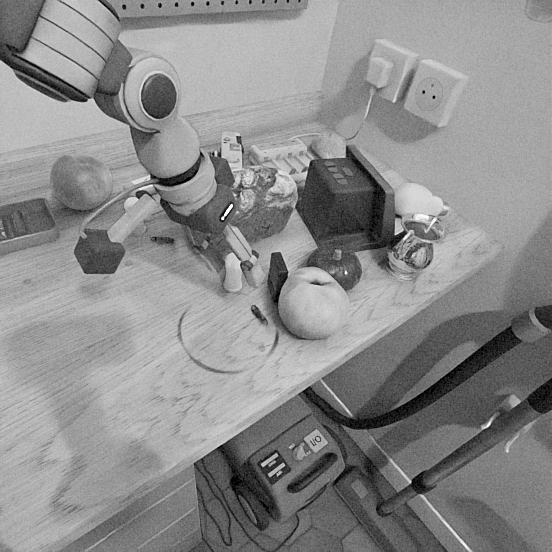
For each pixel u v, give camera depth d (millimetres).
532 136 546
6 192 562
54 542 299
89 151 598
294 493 996
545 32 485
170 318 456
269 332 460
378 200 534
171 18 558
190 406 387
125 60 196
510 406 718
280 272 450
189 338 441
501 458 822
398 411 967
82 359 406
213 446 382
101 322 440
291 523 1111
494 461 841
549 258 591
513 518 859
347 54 741
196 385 403
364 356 1082
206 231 302
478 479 903
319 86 824
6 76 483
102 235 259
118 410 375
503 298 679
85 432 357
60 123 561
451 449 939
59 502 316
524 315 597
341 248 503
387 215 536
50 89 179
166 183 275
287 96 785
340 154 731
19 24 157
